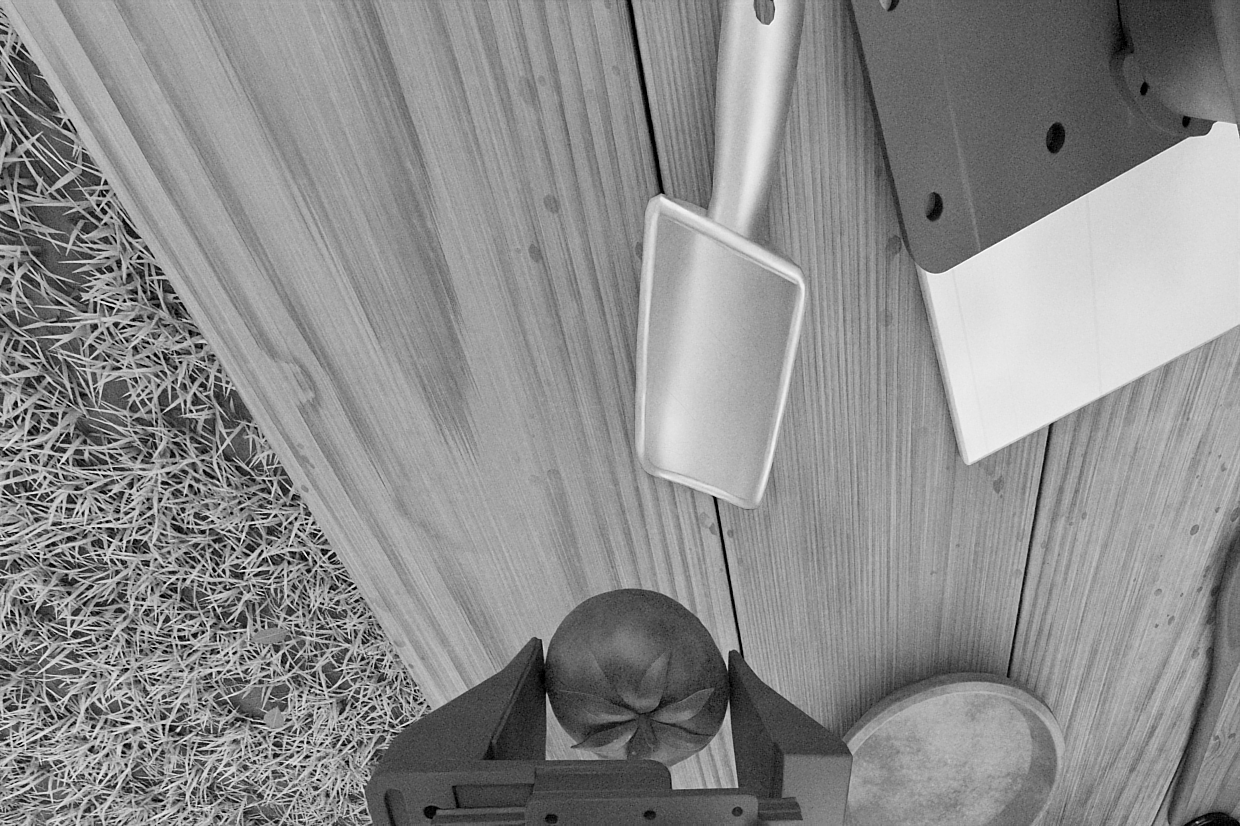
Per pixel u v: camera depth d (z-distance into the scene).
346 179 0.174
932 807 0.399
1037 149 0.187
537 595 0.261
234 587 0.883
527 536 0.245
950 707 0.346
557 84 0.171
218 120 0.162
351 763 1.085
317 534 0.863
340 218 0.178
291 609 0.919
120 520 0.785
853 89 0.184
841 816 0.186
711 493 0.246
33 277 0.647
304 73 0.160
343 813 1.172
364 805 1.137
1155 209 0.211
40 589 0.822
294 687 0.969
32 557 0.809
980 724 0.360
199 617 0.889
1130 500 0.293
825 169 0.194
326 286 0.187
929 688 0.312
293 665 0.971
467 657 0.272
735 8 0.153
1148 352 0.241
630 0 0.177
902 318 0.225
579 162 0.182
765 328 0.213
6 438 0.709
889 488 0.264
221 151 0.166
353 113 0.166
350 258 0.184
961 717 0.353
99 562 0.829
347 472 0.218
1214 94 0.153
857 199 0.201
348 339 0.196
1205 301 0.234
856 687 0.330
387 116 0.168
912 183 0.185
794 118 0.185
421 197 0.179
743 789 0.152
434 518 0.234
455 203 0.181
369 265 0.186
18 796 1.013
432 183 0.178
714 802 0.148
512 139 0.176
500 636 0.269
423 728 0.146
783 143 0.188
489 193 0.182
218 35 0.154
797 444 0.245
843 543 0.276
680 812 0.146
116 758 0.986
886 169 0.189
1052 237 0.210
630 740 0.208
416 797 0.134
